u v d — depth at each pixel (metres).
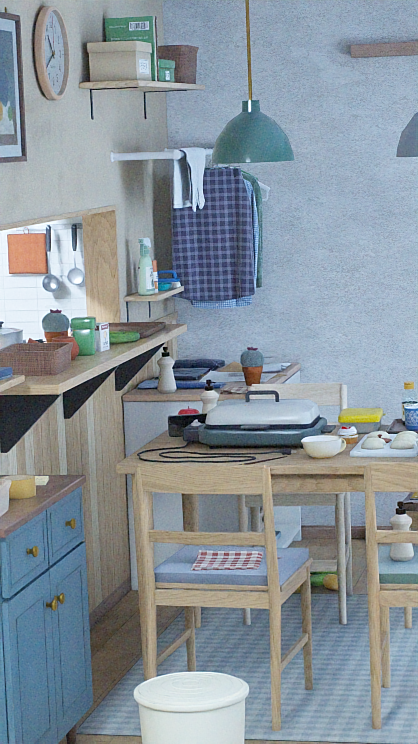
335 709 5.740
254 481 5.456
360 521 8.105
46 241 8.173
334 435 6.399
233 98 7.983
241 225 7.670
